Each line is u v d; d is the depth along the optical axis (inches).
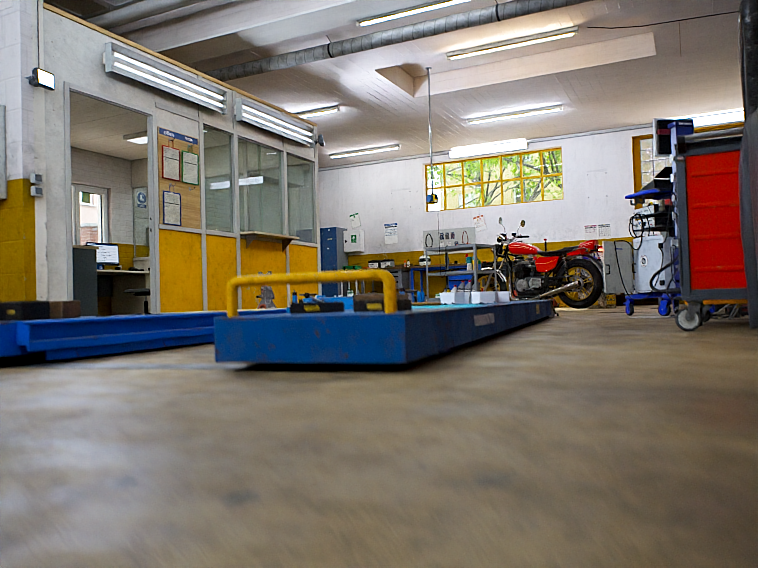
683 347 94.96
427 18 273.83
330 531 22.94
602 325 170.53
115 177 395.01
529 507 24.90
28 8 198.54
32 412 52.18
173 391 62.60
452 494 26.85
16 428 45.20
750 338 108.68
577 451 33.60
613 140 464.15
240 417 46.90
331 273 75.07
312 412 48.11
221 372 79.20
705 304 169.74
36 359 109.94
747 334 118.76
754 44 182.32
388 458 33.33
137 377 76.37
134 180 405.58
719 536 21.37
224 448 36.84
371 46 276.75
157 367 87.79
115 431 42.97
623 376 63.63
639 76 355.09
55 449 37.94
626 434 37.31
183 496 27.73
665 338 114.82
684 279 132.62
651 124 452.56
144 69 237.81
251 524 23.92
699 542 20.91
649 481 27.85
